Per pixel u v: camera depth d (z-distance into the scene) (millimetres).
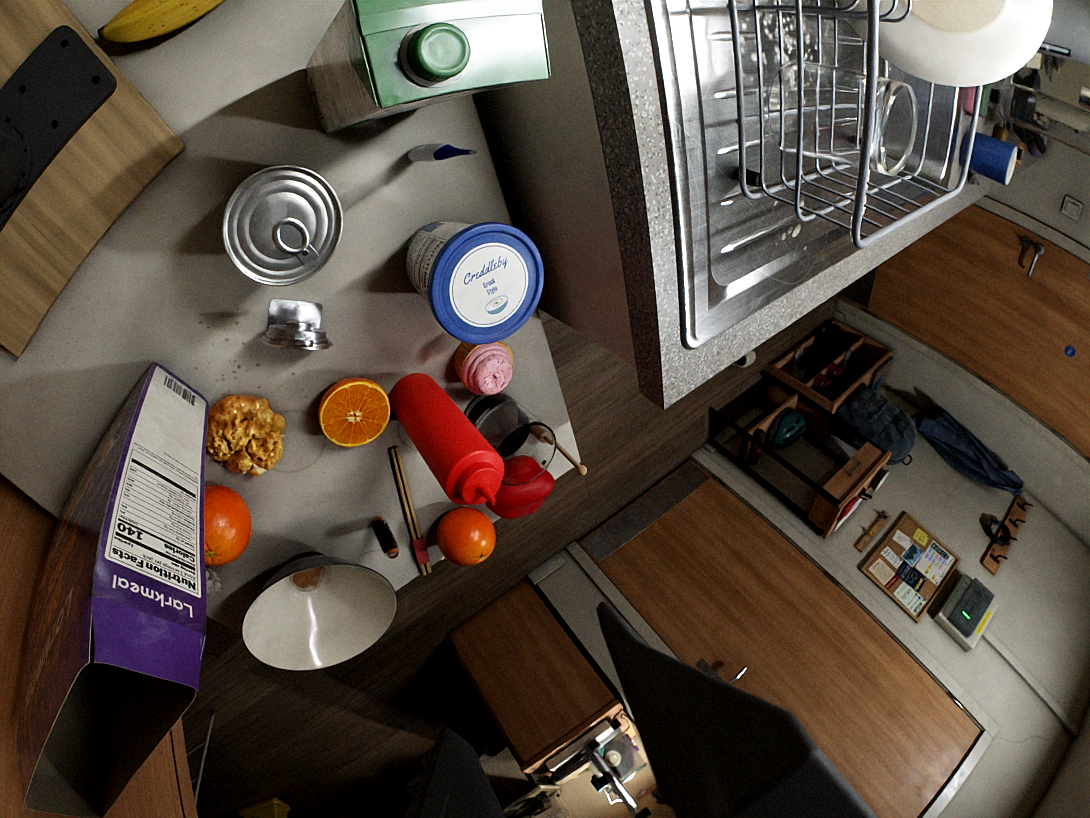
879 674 1546
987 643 1425
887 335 2135
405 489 529
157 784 281
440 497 576
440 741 127
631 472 2189
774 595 1880
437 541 579
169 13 115
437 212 348
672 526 2212
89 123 137
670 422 2107
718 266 351
